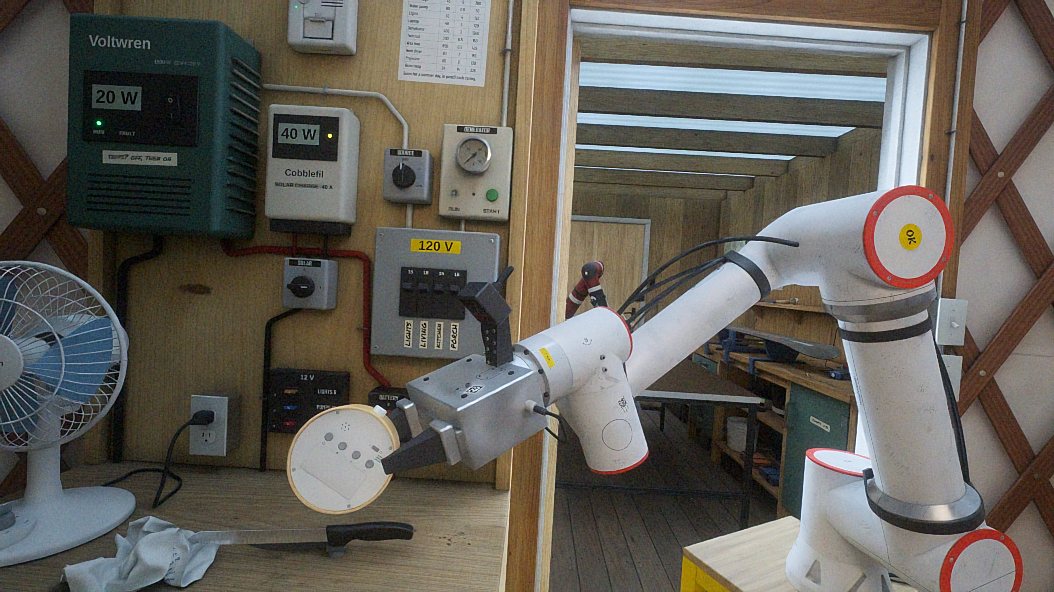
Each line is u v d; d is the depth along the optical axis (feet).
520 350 1.640
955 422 1.941
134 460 3.000
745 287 2.156
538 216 3.704
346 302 2.945
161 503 2.488
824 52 4.149
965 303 3.645
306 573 1.997
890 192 1.647
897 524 1.884
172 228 2.566
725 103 8.389
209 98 2.534
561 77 3.667
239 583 1.910
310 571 2.012
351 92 2.854
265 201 2.721
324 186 2.706
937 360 1.797
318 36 2.764
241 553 2.109
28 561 1.971
